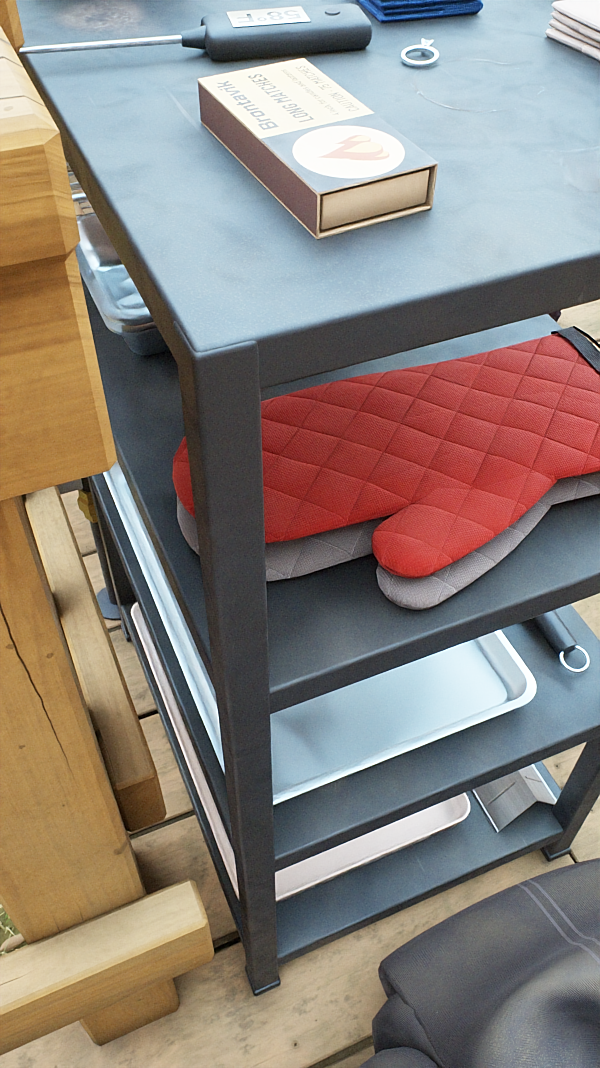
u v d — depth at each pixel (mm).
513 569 559
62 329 261
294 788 693
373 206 365
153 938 645
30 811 518
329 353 338
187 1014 898
